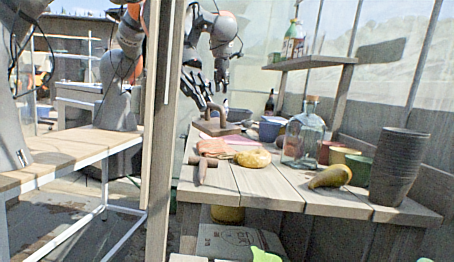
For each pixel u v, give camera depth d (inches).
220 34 56.13
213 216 79.41
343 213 28.28
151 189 24.67
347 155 35.62
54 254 72.96
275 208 28.88
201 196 28.85
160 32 21.24
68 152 48.91
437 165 36.92
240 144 52.23
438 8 34.05
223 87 61.36
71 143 55.10
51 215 92.24
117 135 65.79
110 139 61.21
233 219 77.01
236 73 105.47
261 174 35.92
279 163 41.86
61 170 42.92
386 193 28.33
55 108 313.86
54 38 343.97
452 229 33.93
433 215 27.58
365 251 43.37
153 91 21.56
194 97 29.72
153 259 26.53
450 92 35.55
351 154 35.82
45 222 87.78
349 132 58.70
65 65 351.78
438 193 28.41
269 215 100.05
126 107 70.76
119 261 72.42
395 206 28.62
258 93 106.73
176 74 21.94
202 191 28.78
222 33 56.01
